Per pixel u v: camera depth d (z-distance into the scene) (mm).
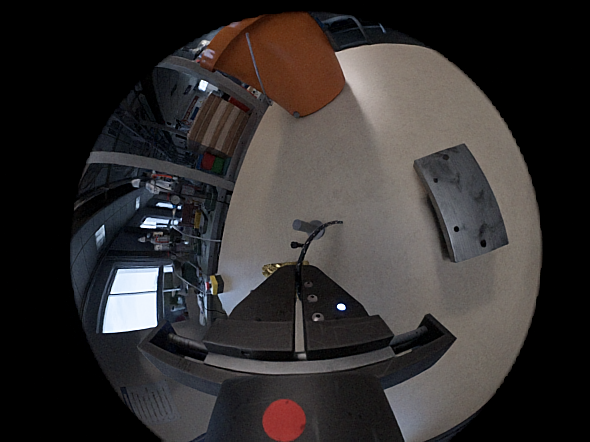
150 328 930
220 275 555
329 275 212
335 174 205
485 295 73
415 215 135
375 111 149
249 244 373
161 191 333
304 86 154
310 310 61
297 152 260
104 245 920
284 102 201
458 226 84
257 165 366
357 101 166
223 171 539
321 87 160
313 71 123
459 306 95
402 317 141
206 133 343
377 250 167
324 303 66
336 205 205
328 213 214
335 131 200
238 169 526
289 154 276
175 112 2889
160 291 1538
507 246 52
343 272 198
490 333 55
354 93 166
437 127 95
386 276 159
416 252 135
